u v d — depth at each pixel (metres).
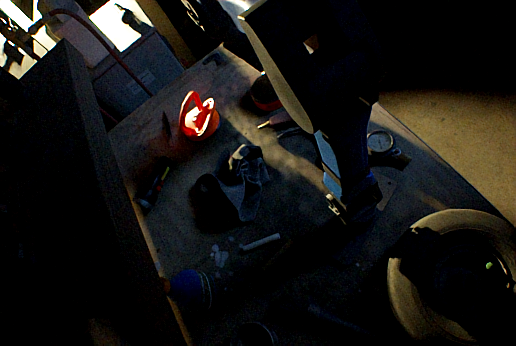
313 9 0.249
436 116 1.498
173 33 1.779
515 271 0.398
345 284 0.545
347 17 0.231
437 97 1.536
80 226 0.255
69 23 0.878
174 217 0.734
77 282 0.232
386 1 1.927
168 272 0.680
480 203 0.516
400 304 0.445
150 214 0.764
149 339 0.193
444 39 1.659
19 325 0.236
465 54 1.575
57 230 0.264
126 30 1.060
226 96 0.838
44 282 0.245
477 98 1.456
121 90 1.123
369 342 0.478
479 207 0.514
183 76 0.939
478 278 0.417
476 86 1.482
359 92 0.262
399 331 0.484
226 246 0.656
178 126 0.856
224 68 0.888
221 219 0.687
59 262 0.246
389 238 0.550
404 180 0.582
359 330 0.486
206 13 0.374
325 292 0.551
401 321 0.443
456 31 1.652
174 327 0.225
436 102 1.528
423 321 0.419
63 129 0.326
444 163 0.567
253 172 0.680
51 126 0.339
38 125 0.352
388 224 0.561
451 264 0.460
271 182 0.681
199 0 0.356
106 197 0.262
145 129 0.900
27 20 0.967
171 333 0.217
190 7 0.405
